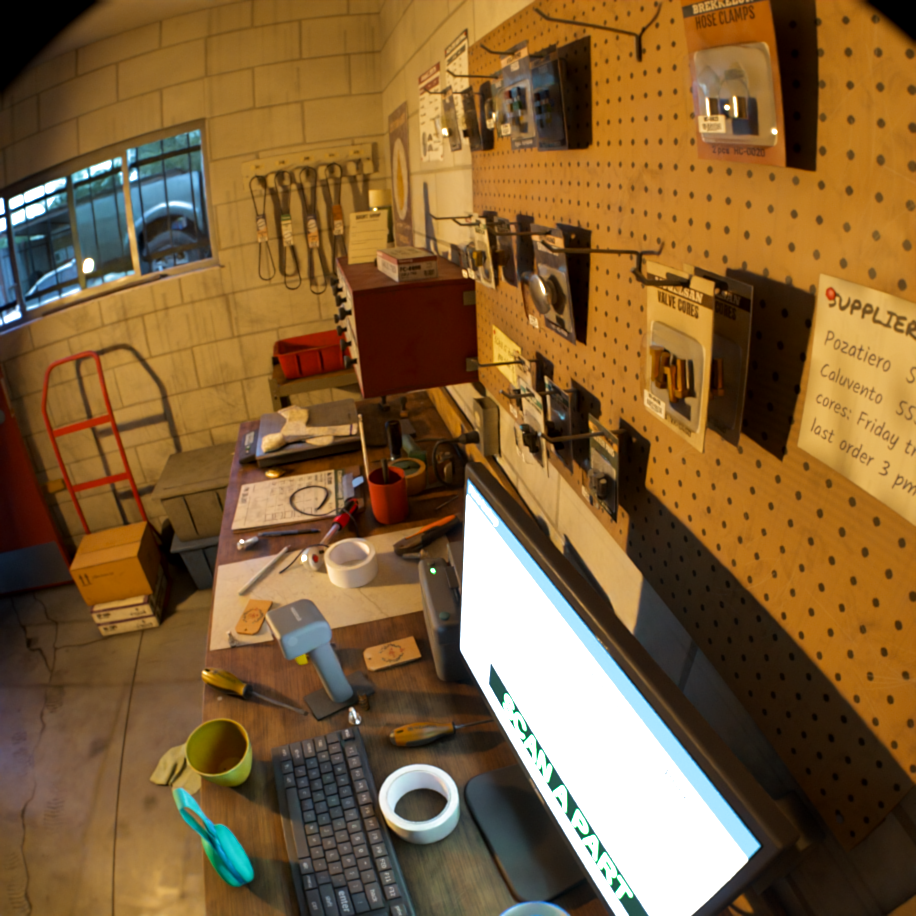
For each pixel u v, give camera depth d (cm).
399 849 63.7
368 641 95.6
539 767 57.6
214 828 53.7
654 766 37.2
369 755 76.2
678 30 33.7
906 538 28.6
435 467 127.0
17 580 232.5
